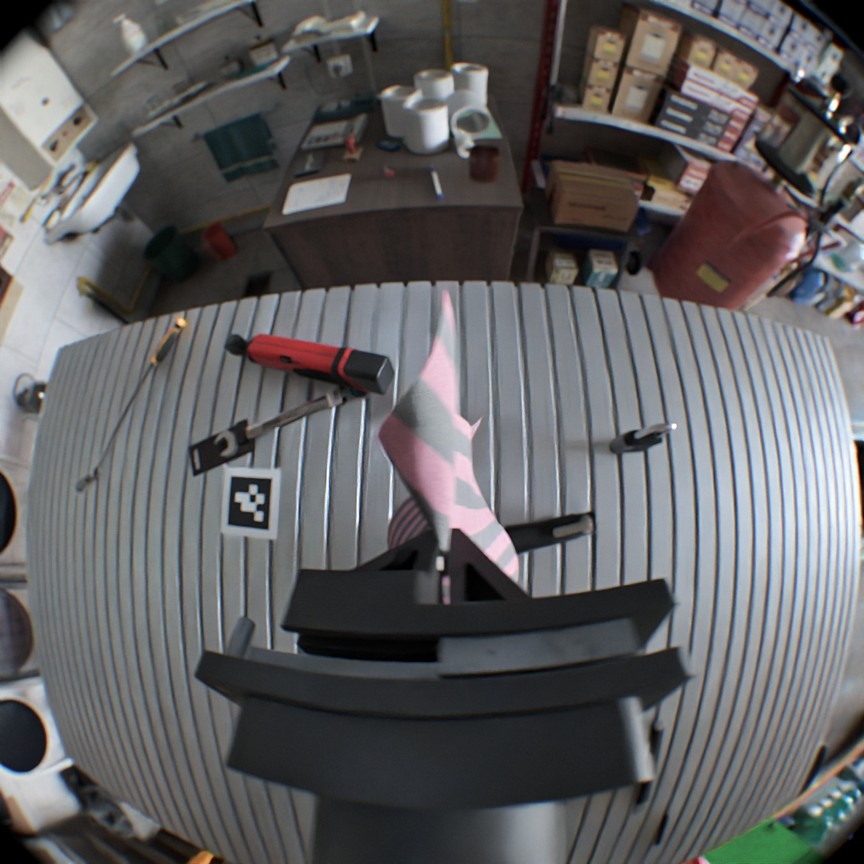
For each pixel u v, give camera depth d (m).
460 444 0.178
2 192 0.391
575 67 0.728
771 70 0.359
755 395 0.431
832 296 1.135
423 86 0.637
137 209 1.200
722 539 0.388
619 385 0.448
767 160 0.470
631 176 1.032
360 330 0.489
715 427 0.425
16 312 0.671
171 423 0.480
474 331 0.478
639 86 0.625
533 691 0.051
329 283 0.897
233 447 0.452
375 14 0.567
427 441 0.100
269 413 0.470
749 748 0.284
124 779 0.316
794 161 0.417
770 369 0.438
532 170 1.208
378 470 0.443
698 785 0.282
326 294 0.523
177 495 0.452
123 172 0.797
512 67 0.777
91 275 1.053
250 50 0.574
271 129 0.998
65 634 0.400
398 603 0.071
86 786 0.414
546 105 0.830
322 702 0.052
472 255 0.796
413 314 0.490
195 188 1.204
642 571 0.391
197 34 0.464
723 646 0.349
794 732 0.267
